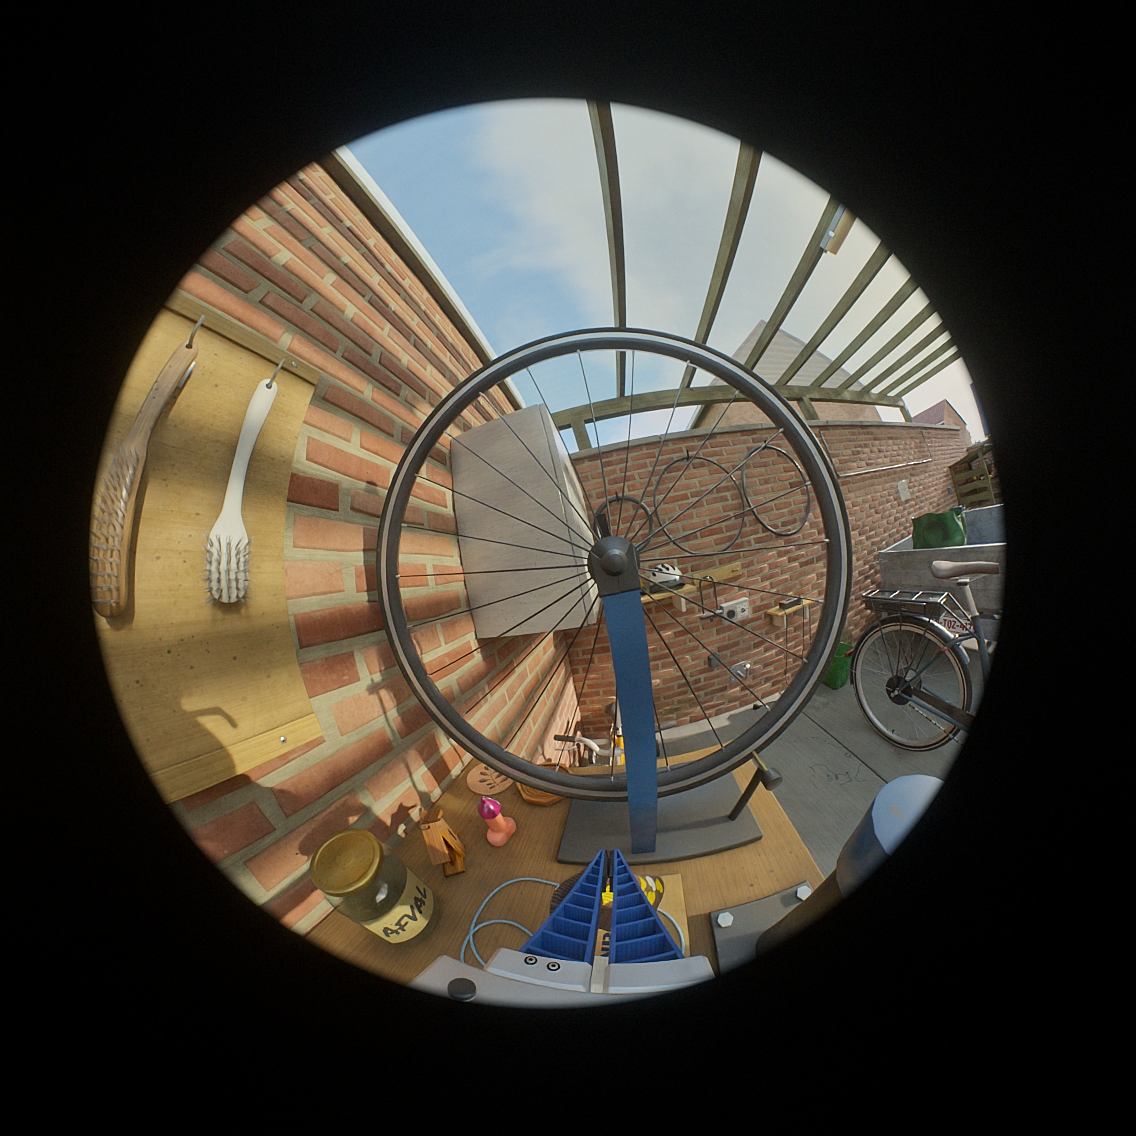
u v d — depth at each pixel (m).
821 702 0.663
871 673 0.506
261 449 0.127
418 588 0.418
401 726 0.267
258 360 0.089
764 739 0.147
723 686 1.155
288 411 0.154
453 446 0.612
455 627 0.495
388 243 0.230
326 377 0.216
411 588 0.400
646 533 1.361
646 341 0.207
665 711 1.249
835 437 0.901
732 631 1.178
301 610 0.184
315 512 0.224
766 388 0.164
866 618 0.767
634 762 0.142
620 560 0.151
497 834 0.168
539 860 0.134
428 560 0.464
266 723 0.086
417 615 0.394
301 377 0.159
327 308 0.165
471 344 0.852
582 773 0.305
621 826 0.164
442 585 0.493
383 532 0.291
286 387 0.142
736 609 1.129
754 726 0.162
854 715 0.405
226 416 0.075
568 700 1.218
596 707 1.374
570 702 1.236
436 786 0.260
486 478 0.576
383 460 0.366
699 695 1.197
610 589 0.166
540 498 0.537
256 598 0.120
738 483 1.203
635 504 1.384
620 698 0.158
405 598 0.380
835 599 0.138
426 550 0.460
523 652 0.816
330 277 0.138
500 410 1.163
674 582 1.049
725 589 1.209
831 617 0.138
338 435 0.260
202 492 0.065
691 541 1.287
